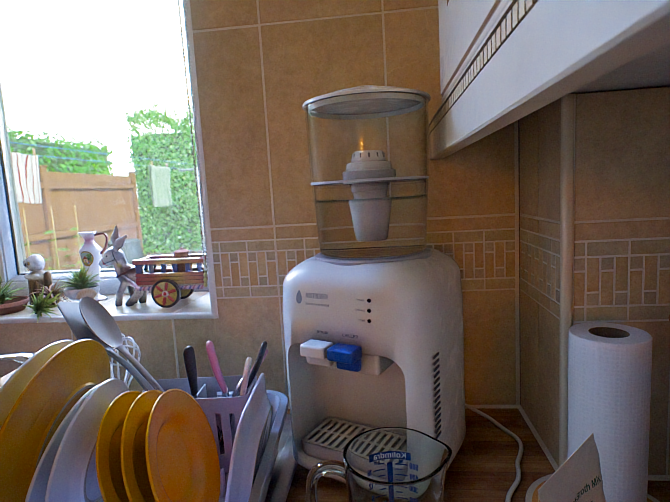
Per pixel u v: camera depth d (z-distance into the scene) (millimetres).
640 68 472
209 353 666
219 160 859
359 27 801
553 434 682
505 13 288
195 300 1025
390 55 801
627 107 579
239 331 899
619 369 502
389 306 571
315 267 644
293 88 827
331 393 752
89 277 972
